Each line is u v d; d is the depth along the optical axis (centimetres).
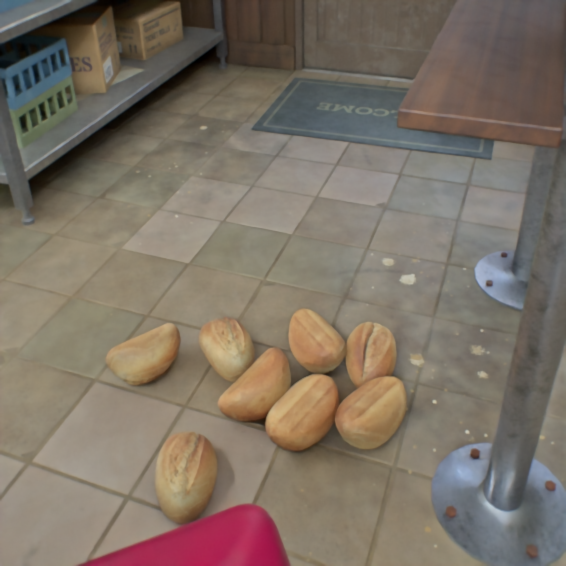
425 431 113.9
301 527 99.5
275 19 258.1
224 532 45.7
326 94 241.8
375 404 108.3
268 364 113.9
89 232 169.0
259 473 107.6
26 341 135.6
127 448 112.4
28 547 97.8
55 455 111.5
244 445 112.3
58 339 135.6
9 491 105.9
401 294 145.2
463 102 66.0
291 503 102.9
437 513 100.2
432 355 129.3
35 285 151.0
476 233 164.6
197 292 147.4
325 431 109.4
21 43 199.7
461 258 155.9
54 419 118.1
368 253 158.5
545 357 82.2
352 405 108.1
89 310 143.2
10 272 155.7
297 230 167.7
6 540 98.8
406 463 108.6
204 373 127.0
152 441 113.6
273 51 263.9
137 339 120.8
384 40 249.7
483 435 112.9
